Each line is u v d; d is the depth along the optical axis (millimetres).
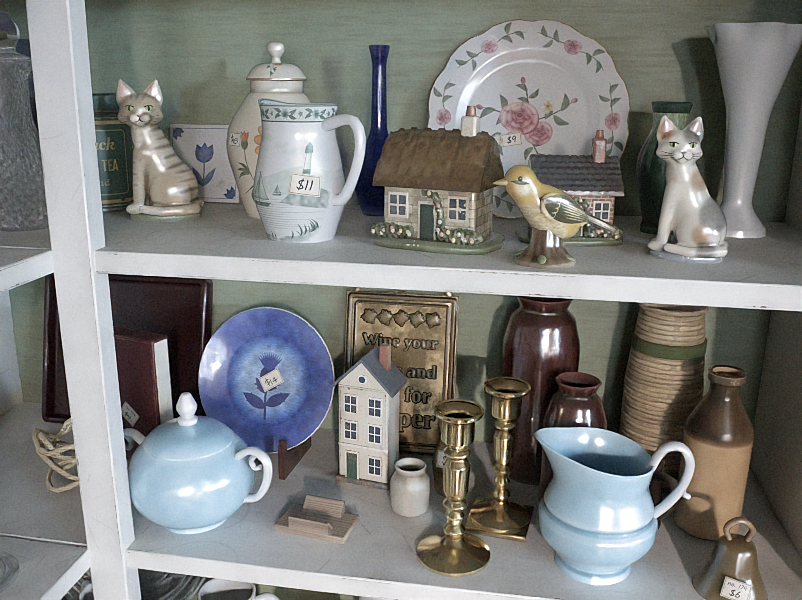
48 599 631
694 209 592
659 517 711
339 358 919
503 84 790
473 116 616
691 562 683
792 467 727
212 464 693
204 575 684
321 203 638
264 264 593
